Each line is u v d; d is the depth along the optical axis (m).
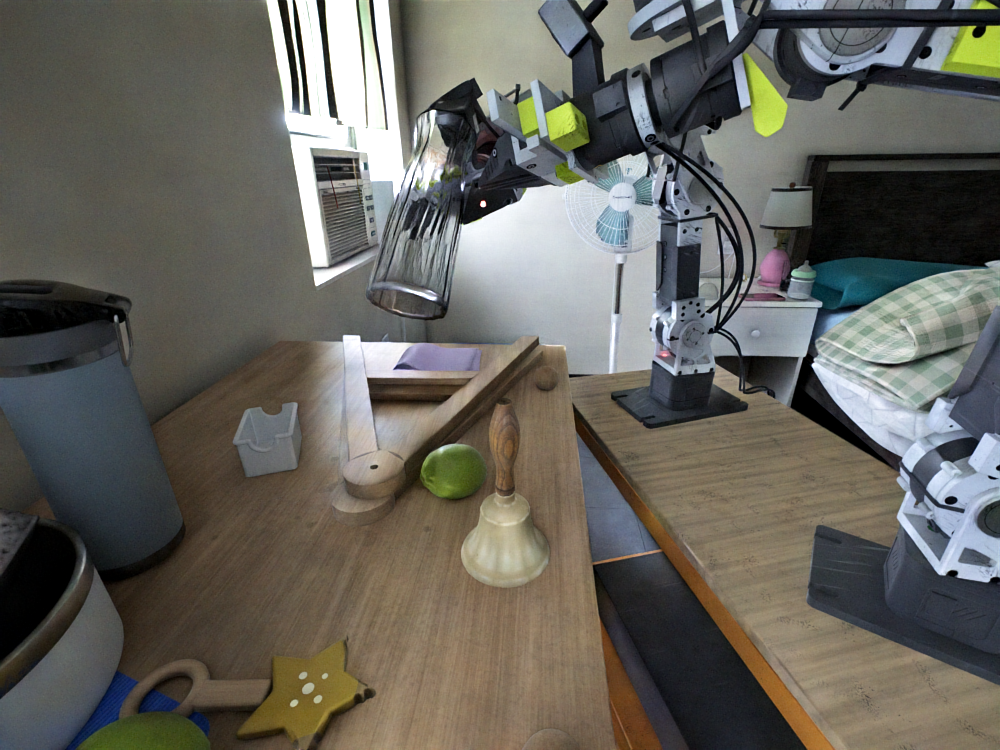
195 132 0.766
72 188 0.567
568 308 2.254
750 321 1.780
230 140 0.852
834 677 0.401
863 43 0.283
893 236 1.967
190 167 0.757
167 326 0.717
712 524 0.573
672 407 0.819
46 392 0.336
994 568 0.390
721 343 1.823
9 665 0.255
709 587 0.510
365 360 0.881
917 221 1.937
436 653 0.347
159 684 0.329
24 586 0.367
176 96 0.725
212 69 0.802
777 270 1.913
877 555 0.512
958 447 0.398
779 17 0.282
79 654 0.298
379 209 1.791
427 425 0.584
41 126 0.531
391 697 0.319
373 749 0.290
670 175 0.675
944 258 1.985
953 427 0.415
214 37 0.806
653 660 0.845
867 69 0.338
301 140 1.454
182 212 0.742
